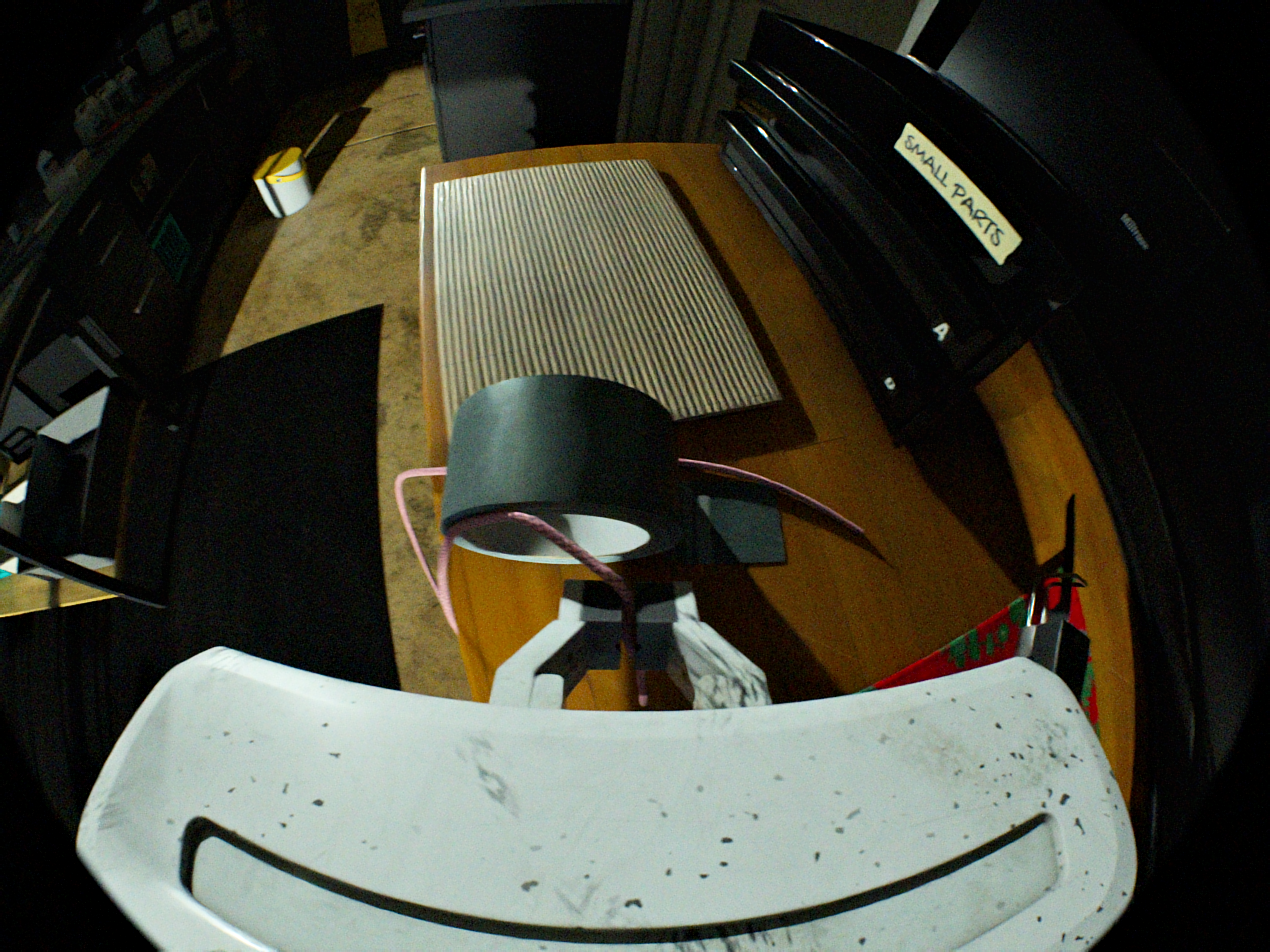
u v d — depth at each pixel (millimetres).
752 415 220
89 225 542
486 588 175
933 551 202
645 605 107
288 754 52
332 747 56
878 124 159
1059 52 107
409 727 63
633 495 120
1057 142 152
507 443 119
